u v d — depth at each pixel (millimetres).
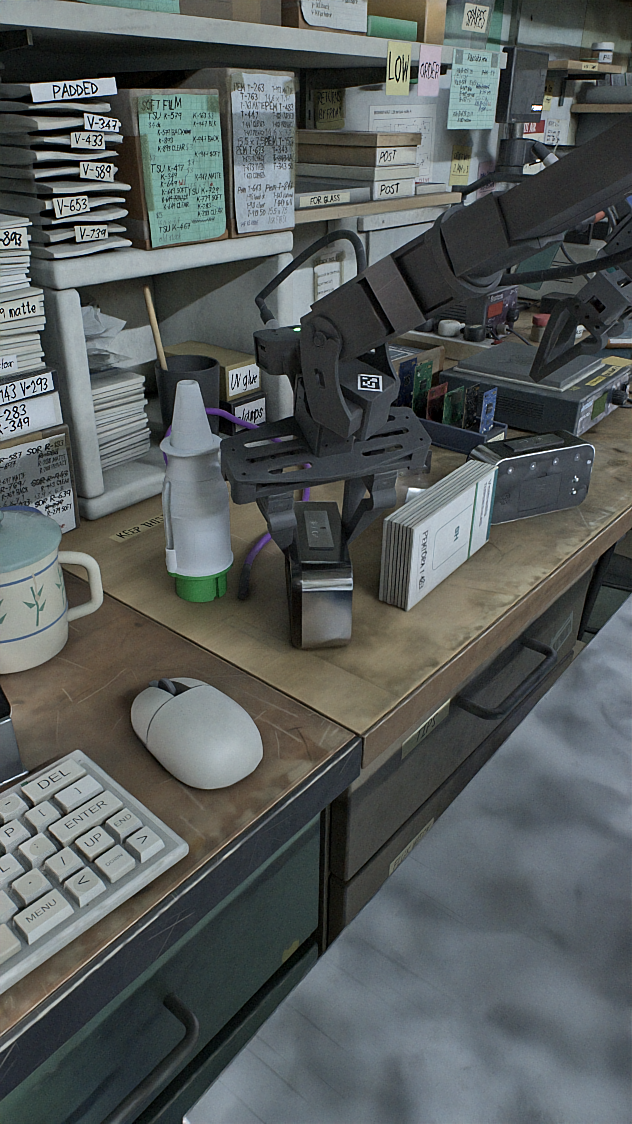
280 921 580
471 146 1558
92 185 690
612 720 560
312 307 472
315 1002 381
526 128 1690
